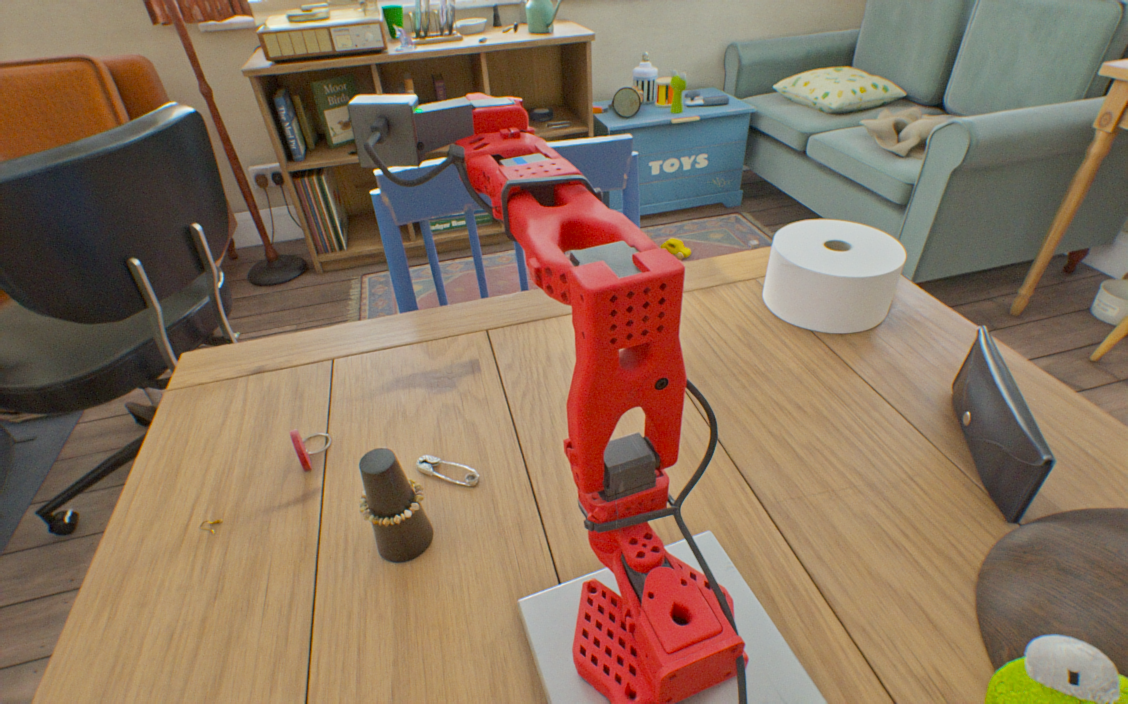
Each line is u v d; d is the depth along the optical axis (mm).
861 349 640
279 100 2045
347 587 442
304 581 448
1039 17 1863
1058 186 1804
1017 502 444
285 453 557
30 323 1209
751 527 467
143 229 1029
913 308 698
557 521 481
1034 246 1938
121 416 1760
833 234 697
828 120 2314
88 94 1921
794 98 2478
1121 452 509
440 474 526
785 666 364
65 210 911
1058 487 483
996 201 1774
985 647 383
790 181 2435
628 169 879
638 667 351
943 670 375
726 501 488
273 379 649
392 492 420
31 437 1690
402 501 429
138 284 1045
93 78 1919
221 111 2337
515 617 417
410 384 630
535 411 587
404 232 2511
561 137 2725
